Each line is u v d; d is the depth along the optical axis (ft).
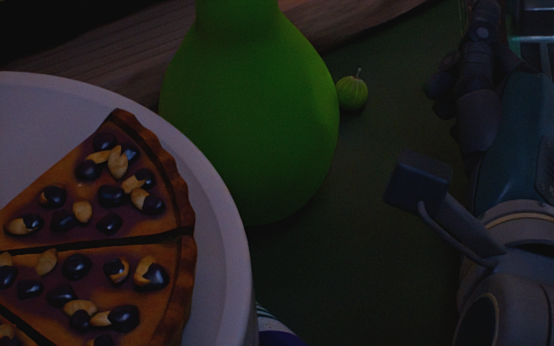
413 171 2.176
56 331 2.217
